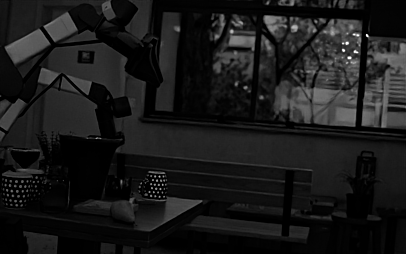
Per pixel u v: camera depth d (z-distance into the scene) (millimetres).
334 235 3445
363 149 4910
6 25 5681
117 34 1482
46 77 2004
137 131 5376
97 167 1883
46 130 5763
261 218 3938
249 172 3257
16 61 1428
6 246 973
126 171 3438
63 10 5724
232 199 3311
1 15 5576
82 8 1453
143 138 5362
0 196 1846
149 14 5388
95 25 1461
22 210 1630
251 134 5134
